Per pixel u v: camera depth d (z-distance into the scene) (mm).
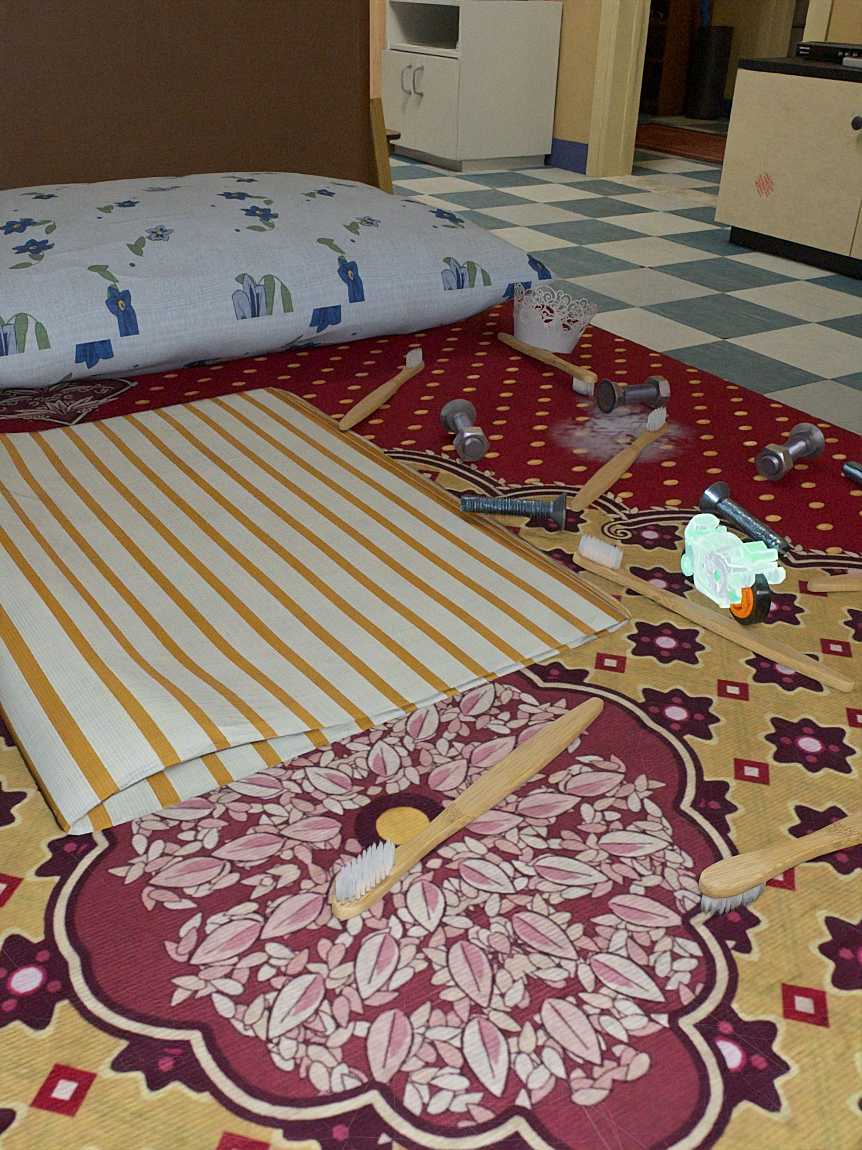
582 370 874
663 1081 335
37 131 1147
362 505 677
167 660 511
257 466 726
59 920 386
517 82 4259
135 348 814
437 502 685
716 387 901
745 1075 338
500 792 442
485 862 415
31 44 1108
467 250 966
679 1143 318
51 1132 316
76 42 1129
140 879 404
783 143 2995
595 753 474
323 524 653
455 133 4217
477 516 672
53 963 369
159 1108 323
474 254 968
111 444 752
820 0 3250
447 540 639
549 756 464
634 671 530
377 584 591
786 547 634
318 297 883
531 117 4364
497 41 4135
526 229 3404
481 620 561
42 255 802
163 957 372
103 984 362
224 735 450
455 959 375
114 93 1171
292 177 1051
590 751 475
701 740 484
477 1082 334
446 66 4142
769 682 525
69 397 841
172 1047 341
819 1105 329
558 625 560
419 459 751
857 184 2827
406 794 448
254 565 606
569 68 4294
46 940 378
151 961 371
